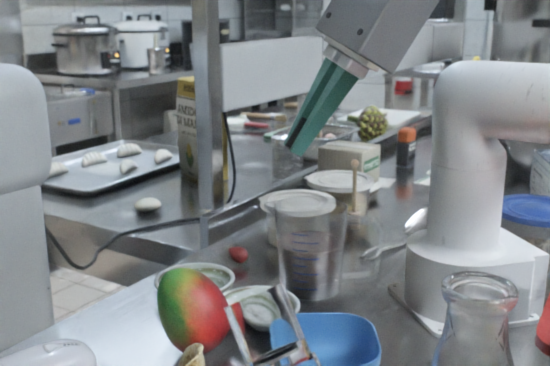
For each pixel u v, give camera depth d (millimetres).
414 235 763
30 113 787
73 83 3290
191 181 1382
